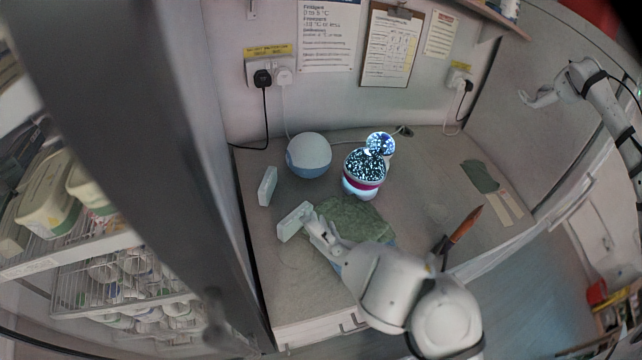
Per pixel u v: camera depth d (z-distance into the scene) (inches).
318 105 30.36
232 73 23.93
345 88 28.59
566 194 17.59
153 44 2.50
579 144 12.96
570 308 43.07
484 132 31.66
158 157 3.69
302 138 24.76
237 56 22.25
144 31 2.10
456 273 26.29
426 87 29.47
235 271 8.53
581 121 11.27
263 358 49.23
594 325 34.57
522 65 17.63
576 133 12.91
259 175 29.31
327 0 17.74
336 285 21.53
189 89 5.42
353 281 12.43
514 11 10.55
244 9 17.64
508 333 45.33
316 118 32.21
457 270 24.30
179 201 4.72
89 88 2.27
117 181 3.80
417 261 9.49
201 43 11.64
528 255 57.72
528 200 25.64
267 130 29.61
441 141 33.70
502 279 54.47
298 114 31.05
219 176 10.11
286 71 22.92
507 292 51.99
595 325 34.30
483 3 11.75
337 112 31.92
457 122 36.82
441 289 8.53
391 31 20.98
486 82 26.56
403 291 9.66
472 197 26.92
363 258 12.09
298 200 26.97
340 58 24.47
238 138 32.25
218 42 20.26
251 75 23.50
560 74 8.46
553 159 18.68
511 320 47.15
